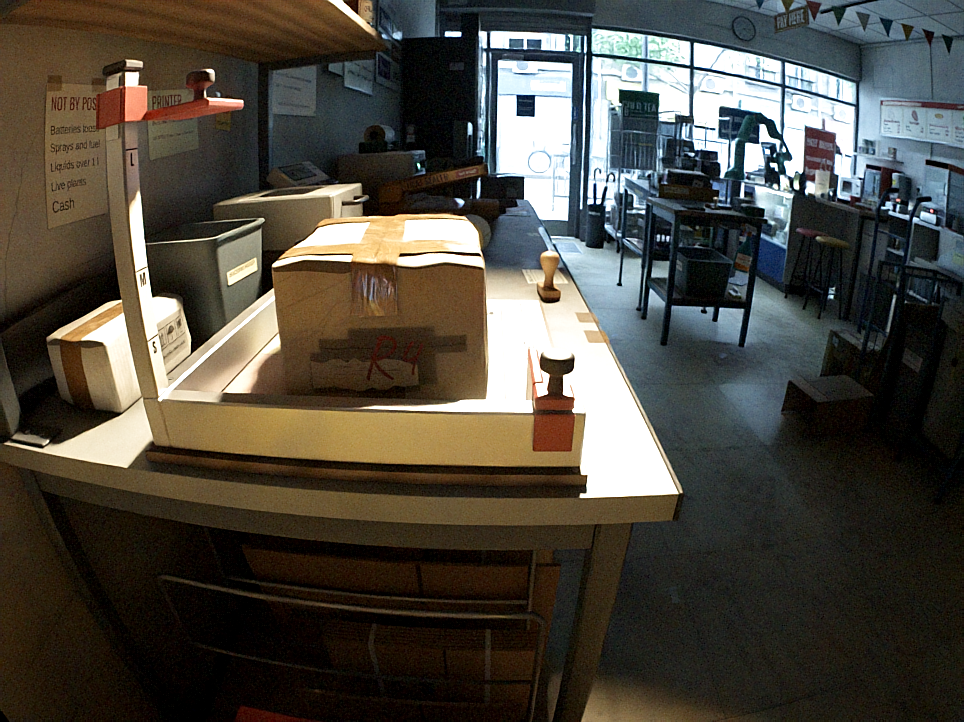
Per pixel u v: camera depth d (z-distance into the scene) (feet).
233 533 3.762
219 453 1.392
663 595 4.390
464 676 2.620
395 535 1.446
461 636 2.610
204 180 3.250
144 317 1.244
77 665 1.654
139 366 1.284
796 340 10.569
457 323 1.548
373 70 7.851
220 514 1.437
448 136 11.014
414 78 10.505
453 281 1.507
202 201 3.261
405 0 10.124
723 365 9.257
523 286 3.155
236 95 3.524
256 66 3.775
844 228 13.217
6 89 1.253
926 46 12.114
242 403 1.331
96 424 1.536
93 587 1.688
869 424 6.838
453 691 2.687
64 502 1.855
